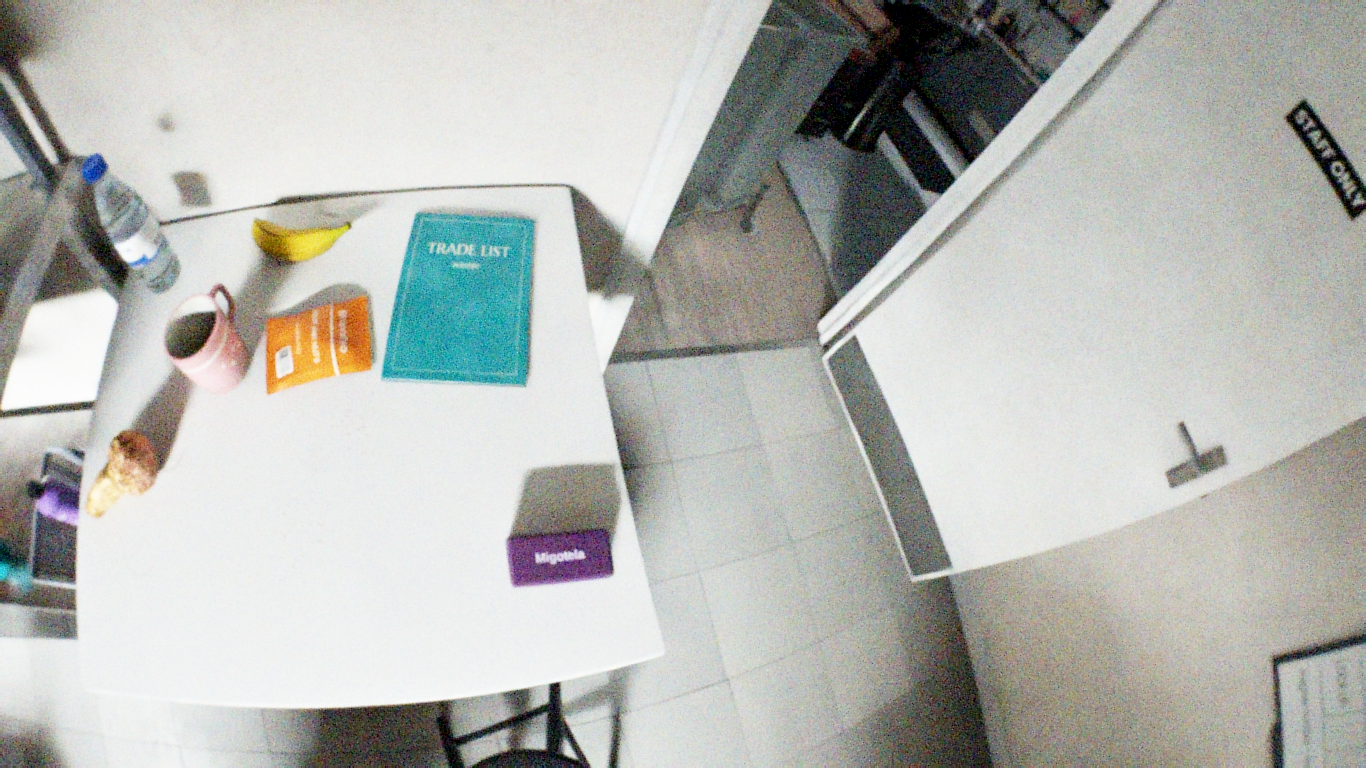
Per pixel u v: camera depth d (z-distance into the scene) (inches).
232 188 17.66
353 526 15.51
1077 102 30.10
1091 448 33.44
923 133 123.25
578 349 22.60
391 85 17.65
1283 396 16.78
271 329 16.97
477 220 23.46
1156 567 31.27
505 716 35.16
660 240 66.90
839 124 95.82
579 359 22.39
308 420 16.44
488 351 20.63
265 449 15.09
